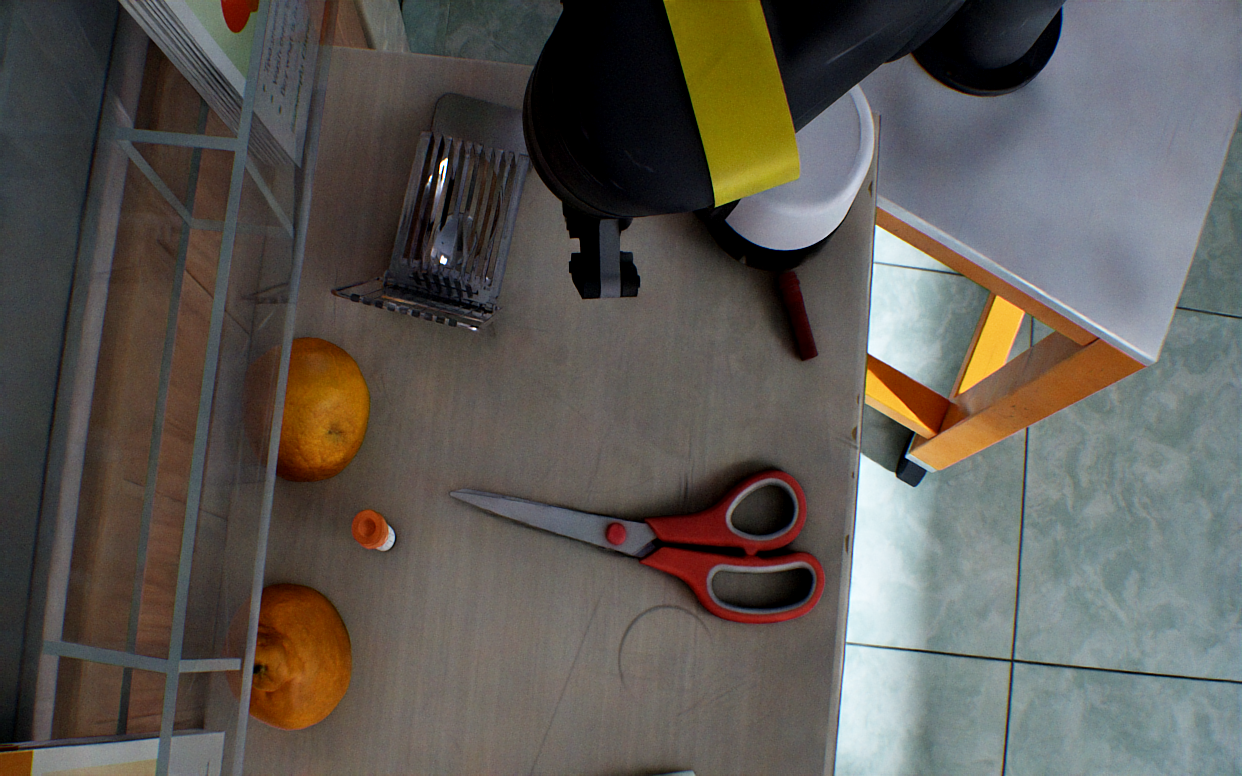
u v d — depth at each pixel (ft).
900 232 3.184
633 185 1.336
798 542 2.540
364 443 2.569
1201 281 5.284
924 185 3.059
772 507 2.549
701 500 2.551
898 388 4.542
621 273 1.974
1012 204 3.053
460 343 2.592
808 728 2.495
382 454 2.566
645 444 2.565
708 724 2.498
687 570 2.499
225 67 1.419
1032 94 3.087
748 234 2.417
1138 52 3.101
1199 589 5.124
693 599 2.528
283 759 2.494
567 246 2.615
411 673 2.513
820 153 2.273
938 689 5.085
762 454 2.562
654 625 2.522
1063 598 5.125
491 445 2.567
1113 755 5.044
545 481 2.557
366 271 2.611
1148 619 5.111
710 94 1.309
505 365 2.586
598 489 2.555
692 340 2.590
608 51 1.304
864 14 1.322
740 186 1.344
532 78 1.677
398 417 2.575
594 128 1.318
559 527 2.519
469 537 2.545
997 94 3.072
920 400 4.537
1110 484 5.181
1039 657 5.097
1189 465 5.188
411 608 2.529
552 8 5.441
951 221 3.048
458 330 2.595
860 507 5.176
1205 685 5.074
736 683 2.507
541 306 2.600
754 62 1.305
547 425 2.571
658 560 2.502
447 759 2.493
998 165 3.065
